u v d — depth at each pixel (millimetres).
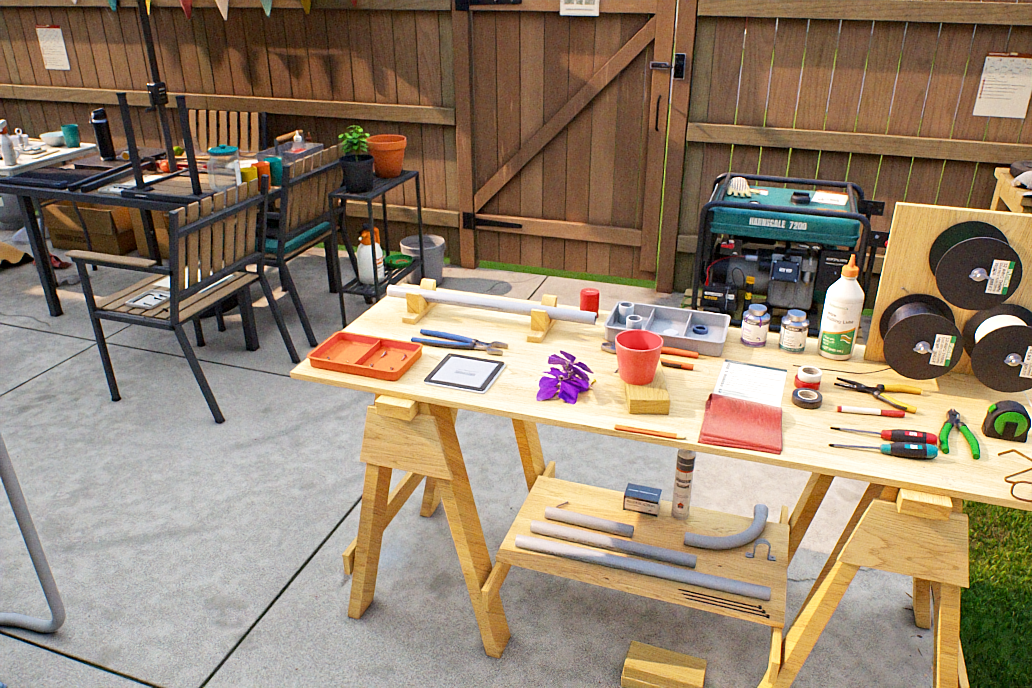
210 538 2525
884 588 2318
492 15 4072
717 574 1998
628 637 2156
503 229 4531
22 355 3697
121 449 2984
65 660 2077
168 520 2605
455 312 2189
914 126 3649
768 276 3516
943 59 3497
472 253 4664
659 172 4096
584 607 2257
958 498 1474
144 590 2314
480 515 2632
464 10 4067
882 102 3652
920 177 3734
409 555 2455
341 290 3799
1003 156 3545
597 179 4261
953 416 1661
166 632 2168
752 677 2032
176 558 2439
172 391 3387
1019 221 1684
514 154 4356
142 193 3509
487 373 1854
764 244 3701
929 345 1726
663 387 1729
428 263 4360
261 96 4727
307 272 4671
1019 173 3301
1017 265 1603
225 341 3830
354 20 4332
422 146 4531
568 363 1769
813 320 3458
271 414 3216
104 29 4901
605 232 4334
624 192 4242
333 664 2072
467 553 1959
